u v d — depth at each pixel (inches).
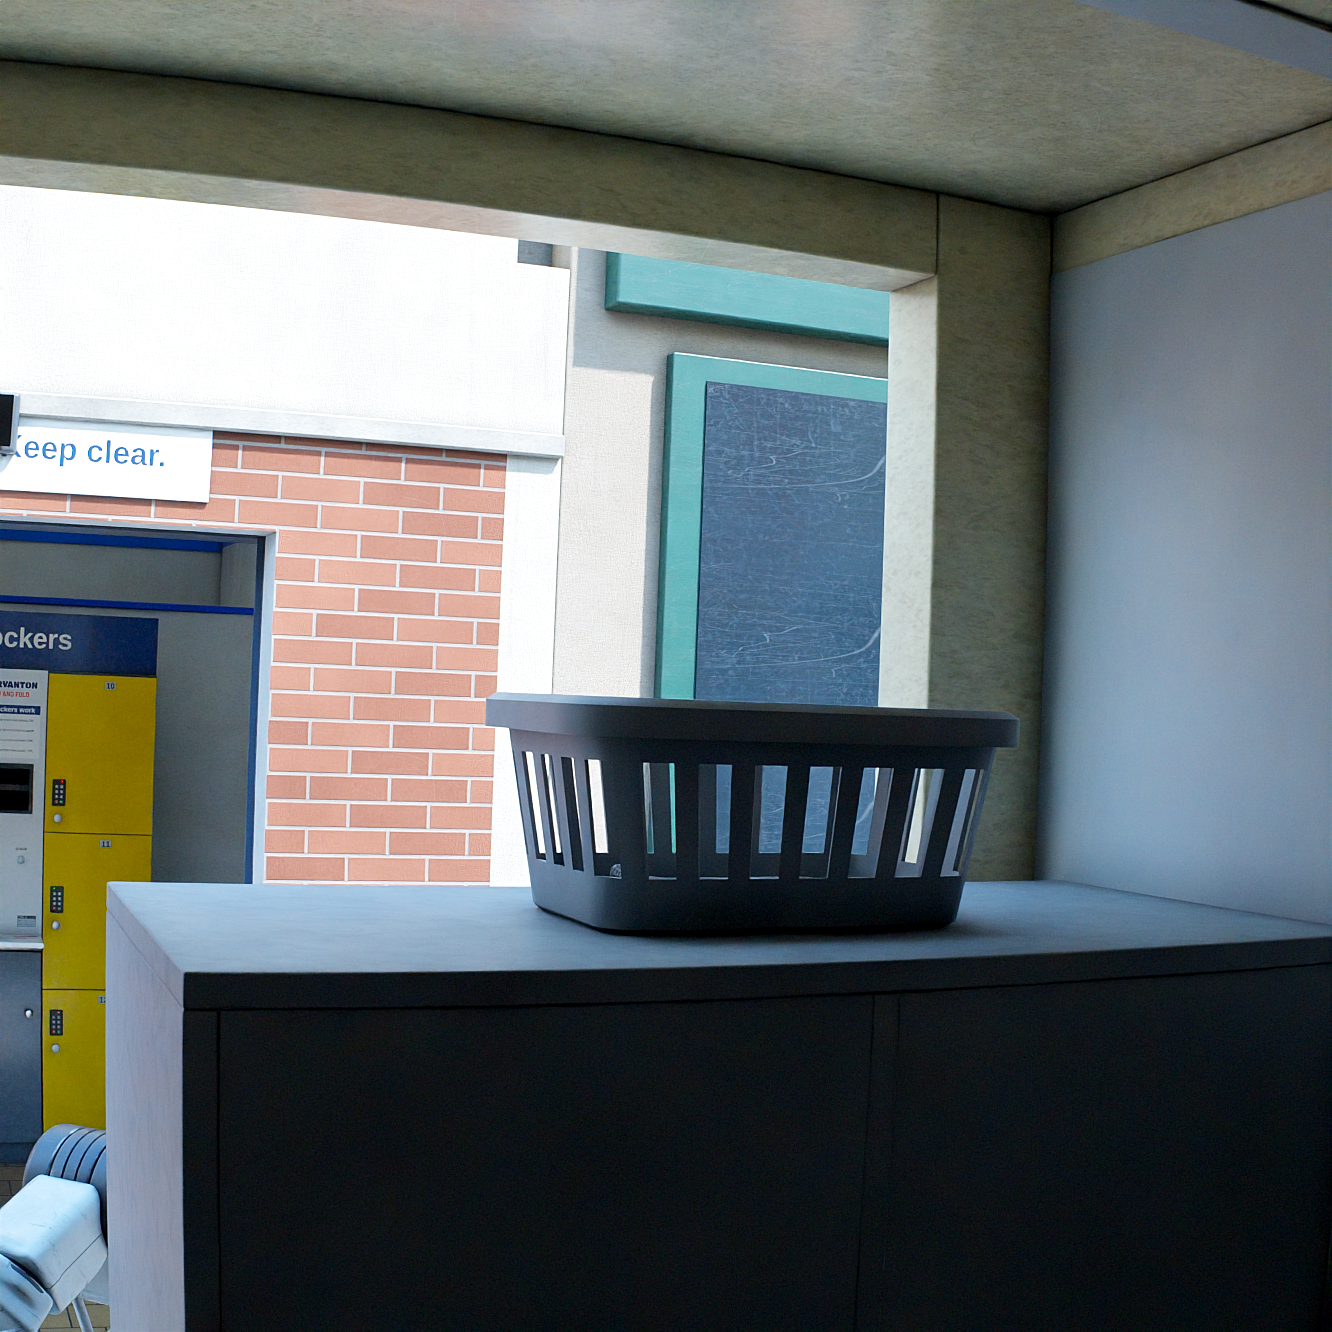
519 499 184.82
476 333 183.02
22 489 164.68
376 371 178.91
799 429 194.98
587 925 46.07
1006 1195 43.41
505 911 48.61
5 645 259.36
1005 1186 43.40
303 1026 36.61
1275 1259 47.11
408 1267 37.42
